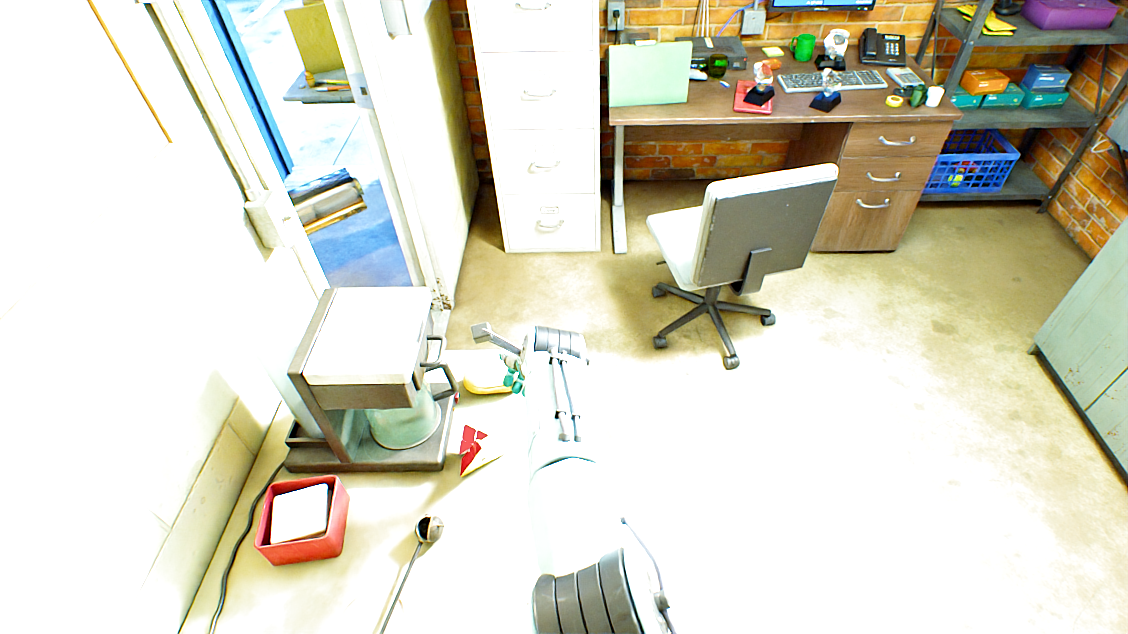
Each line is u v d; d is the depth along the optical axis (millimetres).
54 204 705
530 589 1143
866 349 2480
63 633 727
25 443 682
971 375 2377
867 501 2010
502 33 2201
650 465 2117
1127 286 1965
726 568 1861
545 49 2244
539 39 2218
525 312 2659
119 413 817
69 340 741
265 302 1181
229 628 923
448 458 1127
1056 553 1879
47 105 692
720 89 2536
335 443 1029
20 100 660
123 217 799
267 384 1185
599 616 457
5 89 643
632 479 2079
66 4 719
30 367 690
